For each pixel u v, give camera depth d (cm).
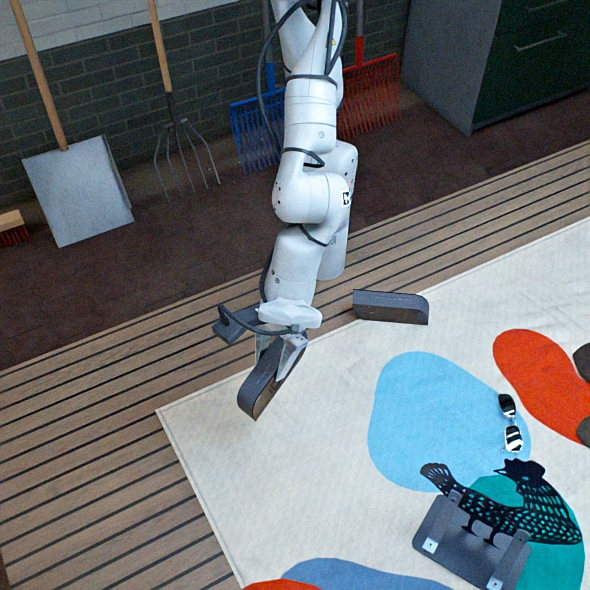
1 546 106.6
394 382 127.7
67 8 234.7
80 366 129.2
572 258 149.9
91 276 252.5
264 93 281.0
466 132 312.3
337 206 87.9
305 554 106.3
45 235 266.5
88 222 264.7
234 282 143.9
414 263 148.3
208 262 258.1
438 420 122.5
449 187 289.0
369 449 118.5
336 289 143.0
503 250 151.3
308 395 125.6
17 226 257.9
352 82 303.4
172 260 258.5
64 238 262.0
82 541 107.3
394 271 146.7
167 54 266.8
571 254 150.7
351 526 109.4
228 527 109.0
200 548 106.8
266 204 280.3
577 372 129.8
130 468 115.6
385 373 129.0
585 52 311.5
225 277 253.1
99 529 108.6
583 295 142.7
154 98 277.6
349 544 107.5
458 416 123.1
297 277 93.6
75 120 265.9
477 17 277.5
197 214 275.7
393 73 339.1
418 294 142.3
